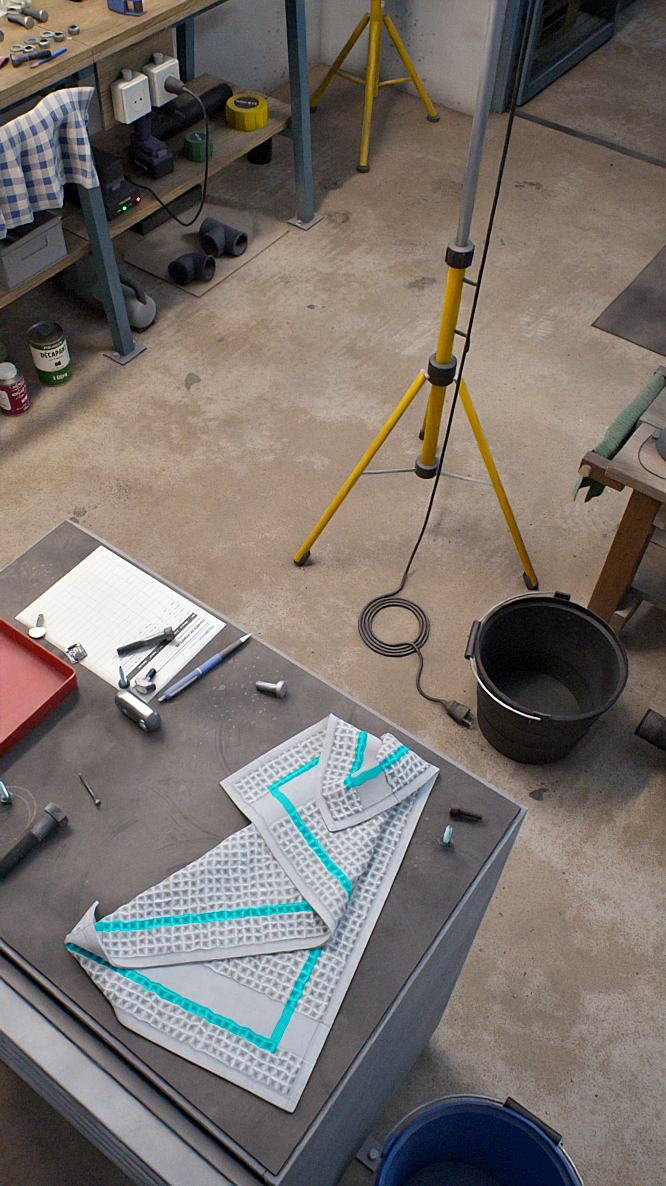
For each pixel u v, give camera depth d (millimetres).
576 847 1988
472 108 3815
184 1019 933
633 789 2070
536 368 2909
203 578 2397
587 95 3958
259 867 1021
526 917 1898
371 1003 948
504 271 3207
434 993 1266
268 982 955
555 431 2743
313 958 969
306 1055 915
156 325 3001
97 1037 962
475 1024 1777
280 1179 860
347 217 3384
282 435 2715
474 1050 1750
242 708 1146
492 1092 1709
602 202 3471
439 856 1040
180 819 1060
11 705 1140
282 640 2287
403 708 2180
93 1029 939
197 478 2607
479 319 3049
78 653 1185
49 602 1236
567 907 1912
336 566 2429
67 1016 958
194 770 1096
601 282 3178
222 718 1137
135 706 1114
